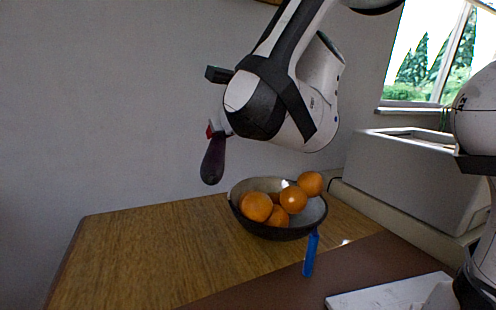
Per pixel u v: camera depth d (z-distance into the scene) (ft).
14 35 1.392
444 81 4.325
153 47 1.743
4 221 1.688
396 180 2.078
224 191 2.505
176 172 2.174
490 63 0.600
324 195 2.399
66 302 1.096
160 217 1.828
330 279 1.331
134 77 1.753
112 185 1.949
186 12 1.764
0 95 1.453
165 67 1.827
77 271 1.274
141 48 1.710
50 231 1.851
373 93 3.077
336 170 3.100
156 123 1.940
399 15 2.806
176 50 1.821
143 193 2.096
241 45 2.045
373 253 1.572
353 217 2.008
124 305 1.099
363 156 2.380
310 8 0.702
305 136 0.891
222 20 1.901
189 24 1.801
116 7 1.565
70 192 1.821
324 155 3.052
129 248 1.472
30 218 1.756
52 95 1.569
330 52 0.917
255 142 2.471
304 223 1.750
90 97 1.670
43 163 1.676
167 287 1.210
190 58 1.889
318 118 0.893
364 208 2.407
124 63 1.694
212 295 1.183
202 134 2.163
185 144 2.120
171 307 1.104
